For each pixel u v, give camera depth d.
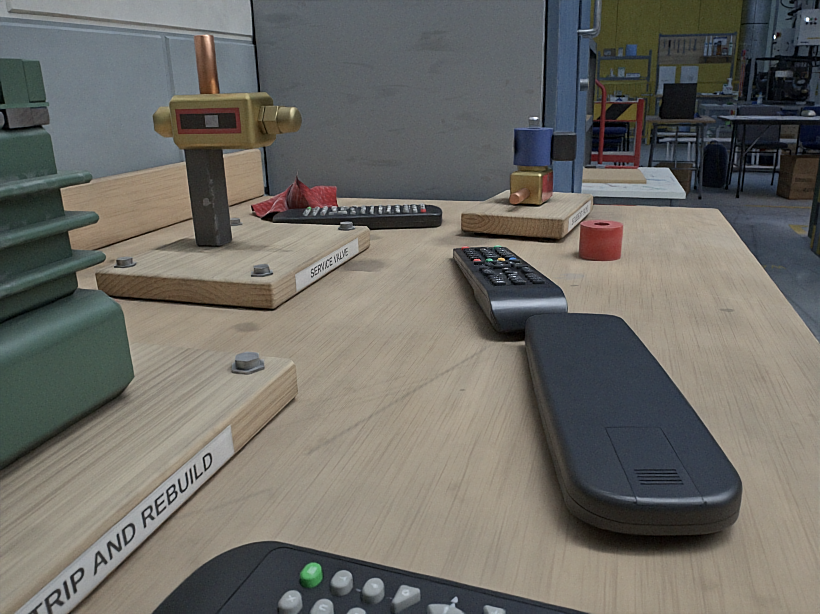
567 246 0.638
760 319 0.432
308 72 0.955
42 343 0.242
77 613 0.198
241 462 0.280
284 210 0.799
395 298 0.494
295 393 0.334
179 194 0.794
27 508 0.214
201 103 0.522
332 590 0.183
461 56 0.886
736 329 0.416
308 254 0.540
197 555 0.224
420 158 0.947
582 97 1.428
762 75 8.926
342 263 0.585
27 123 0.243
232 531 0.236
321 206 0.810
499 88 0.885
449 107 0.912
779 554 0.216
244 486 0.263
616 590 0.204
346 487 0.261
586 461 0.239
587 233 0.583
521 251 0.623
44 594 0.185
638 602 0.198
